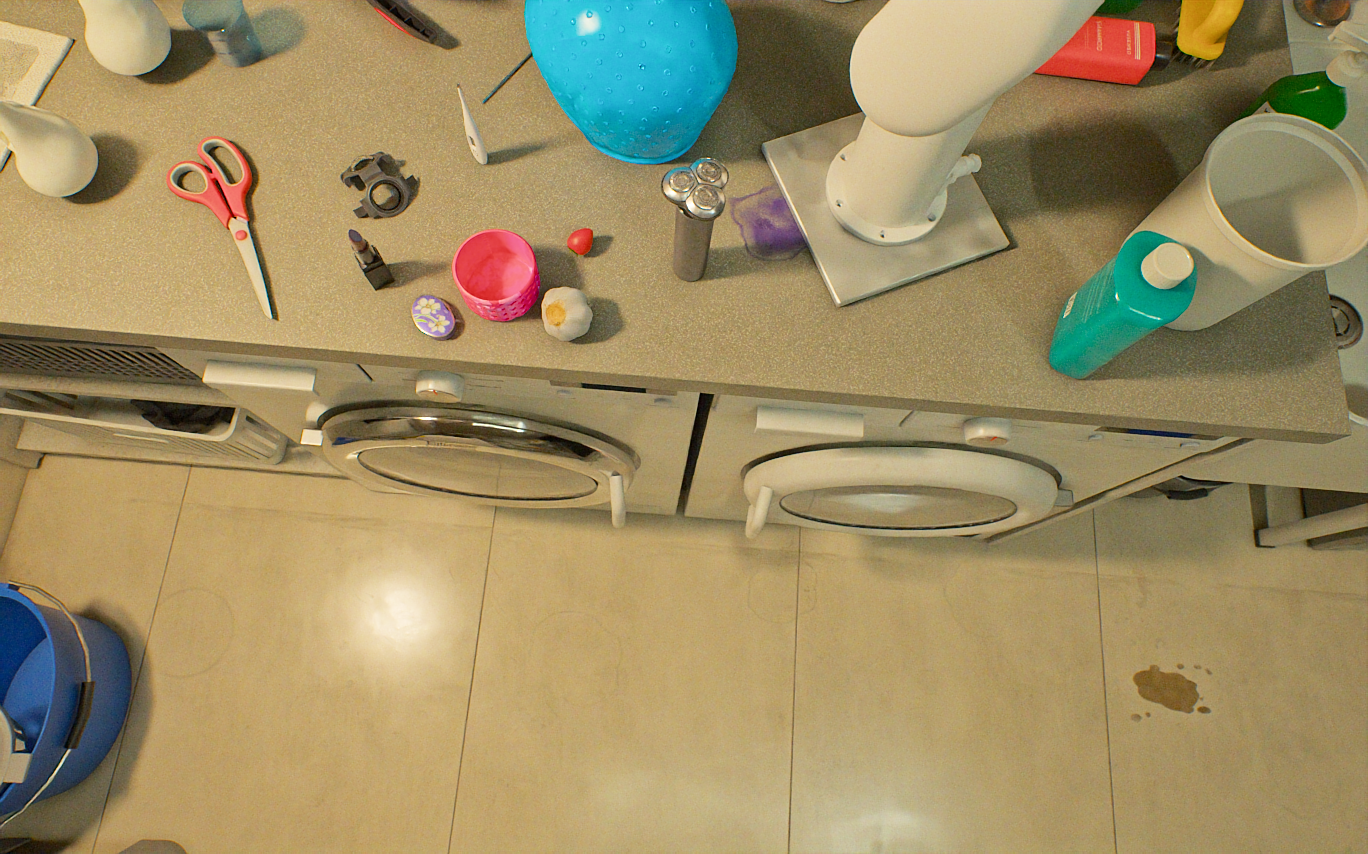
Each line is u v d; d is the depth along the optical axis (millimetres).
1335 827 1602
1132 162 942
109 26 831
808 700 1619
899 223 868
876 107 628
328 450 1167
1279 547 1755
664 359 845
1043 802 1587
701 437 1199
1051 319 880
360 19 943
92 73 905
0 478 1597
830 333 863
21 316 823
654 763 1572
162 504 1662
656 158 893
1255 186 835
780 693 1620
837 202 888
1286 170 804
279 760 1540
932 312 875
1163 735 1634
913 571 1701
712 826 1546
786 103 940
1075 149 943
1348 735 1652
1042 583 1707
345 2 949
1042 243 906
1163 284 720
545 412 1072
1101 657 1671
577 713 1591
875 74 605
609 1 731
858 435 970
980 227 894
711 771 1573
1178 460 1080
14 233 848
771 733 1598
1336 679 1682
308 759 1543
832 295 869
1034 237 907
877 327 867
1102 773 1608
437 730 1569
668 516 1708
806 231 882
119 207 862
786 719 1607
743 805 1559
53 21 921
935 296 881
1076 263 901
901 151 760
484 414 1064
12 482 1627
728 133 925
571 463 1128
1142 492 1705
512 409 1101
